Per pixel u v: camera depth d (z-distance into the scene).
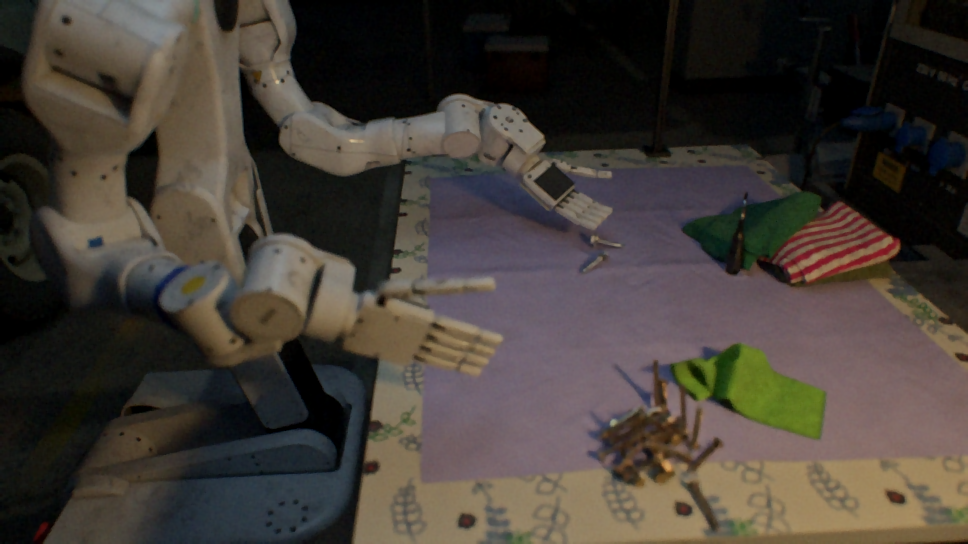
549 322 1.092
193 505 1.252
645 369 0.981
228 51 1.023
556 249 1.308
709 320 1.087
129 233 0.915
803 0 4.656
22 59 2.375
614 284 1.189
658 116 1.694
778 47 4.802
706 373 0.917
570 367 0.990
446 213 1.462
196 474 1.308
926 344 1.019
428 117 1.278
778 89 4.964
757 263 1.237
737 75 4.886
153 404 1.472
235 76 1.067
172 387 1.550
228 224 1.055
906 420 0.879
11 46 2.353
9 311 2.255
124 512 1.241
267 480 1.301
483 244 1.333
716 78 4.898
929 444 0.841
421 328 0.771
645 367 0.985
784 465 0.818
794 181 2.644
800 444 0.846
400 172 3.710
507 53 4.946
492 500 0.781
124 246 0.885
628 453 0.839
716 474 0.808
